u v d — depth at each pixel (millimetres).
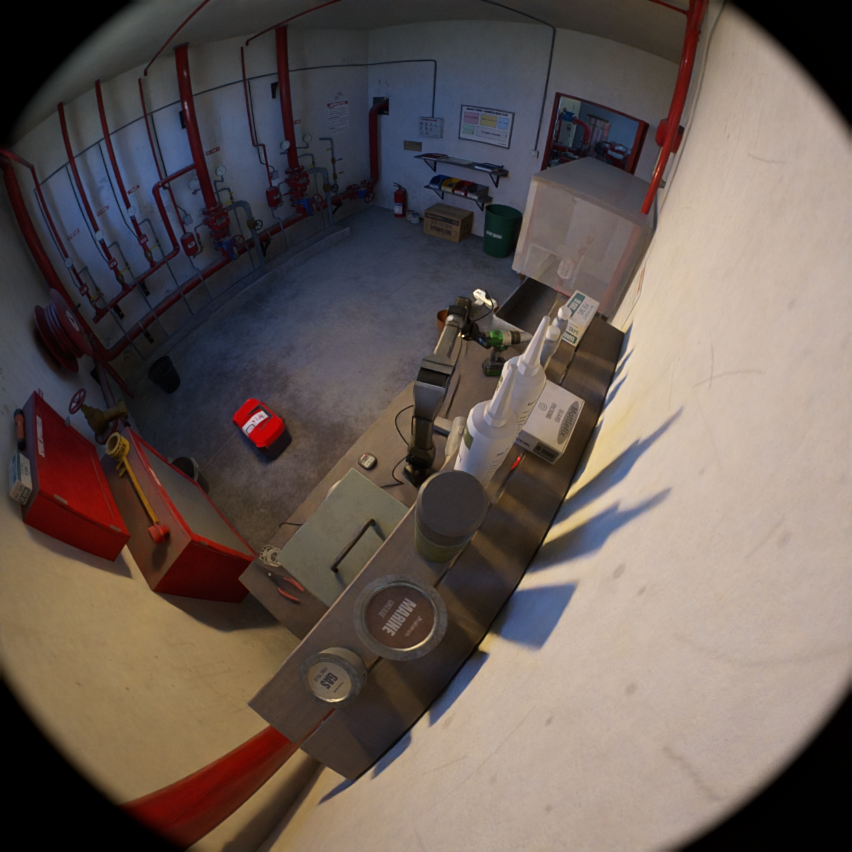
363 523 706
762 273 126
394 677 327
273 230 2924
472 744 151
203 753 245
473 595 398
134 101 801
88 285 1514
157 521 810
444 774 132
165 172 1601
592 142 6404
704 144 332
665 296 427
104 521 553
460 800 89
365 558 662
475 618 379
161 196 1737
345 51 1969
